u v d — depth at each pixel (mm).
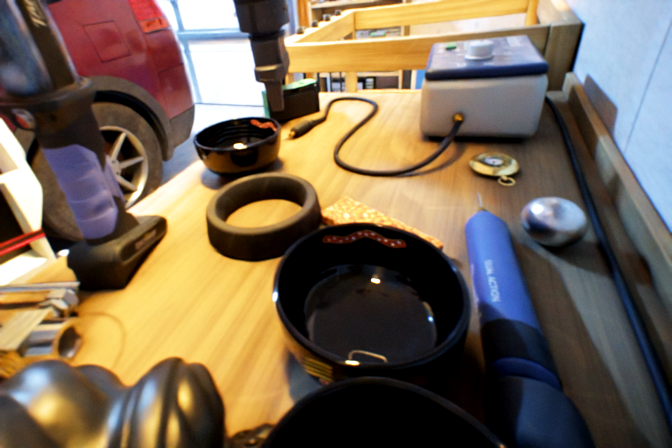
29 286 354
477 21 2805
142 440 157
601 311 292
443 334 255
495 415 205
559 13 761
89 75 1778
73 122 316
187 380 180
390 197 444
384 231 300
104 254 350
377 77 3262
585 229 330
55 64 303
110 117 1912
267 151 495
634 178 379
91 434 165
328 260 311
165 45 2199
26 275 693
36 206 687
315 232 301
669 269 287
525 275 324
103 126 1891
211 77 3897
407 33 2879
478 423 176
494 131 524
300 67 896
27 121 291
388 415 198
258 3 593
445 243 365
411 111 685
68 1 1751
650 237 316
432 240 349
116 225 362
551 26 676
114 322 329
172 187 531
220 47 3690
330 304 294
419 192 447
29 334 292
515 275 282
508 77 496
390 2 2925
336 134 633
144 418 163
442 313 265
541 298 304
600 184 427
